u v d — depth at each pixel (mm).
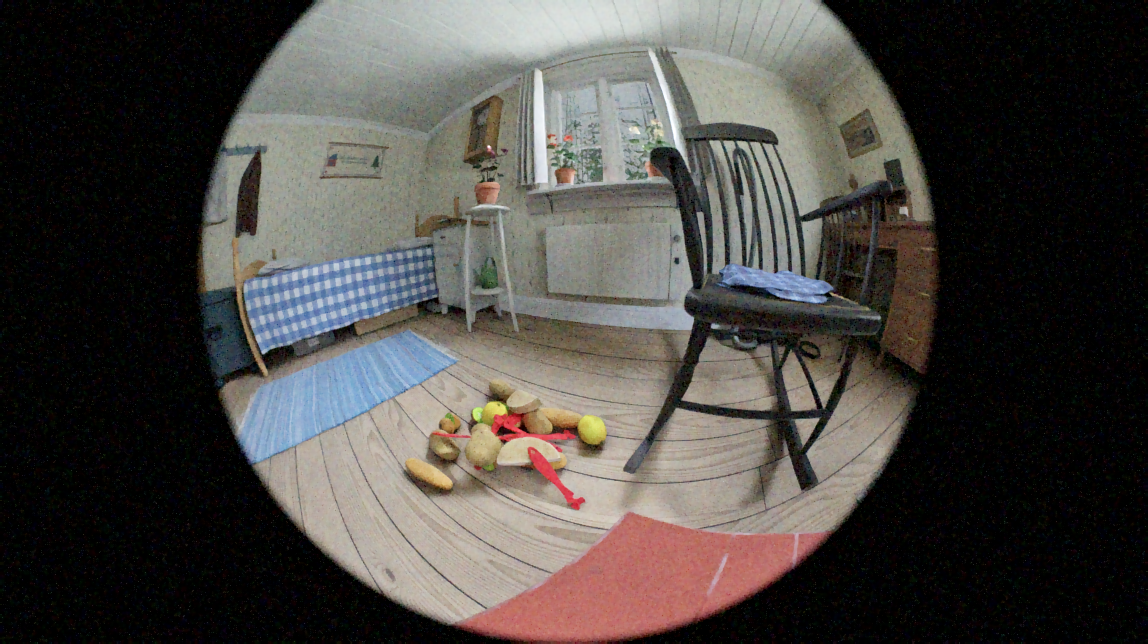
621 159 1121
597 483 247
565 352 893
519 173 1180
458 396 530
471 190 1468
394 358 638
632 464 229
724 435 273
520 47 702
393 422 296
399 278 1015
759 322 163
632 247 1000
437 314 1330
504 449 288
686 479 192
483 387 606
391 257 956
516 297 1421
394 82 513
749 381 436
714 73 538
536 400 424
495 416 391
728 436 262
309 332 274
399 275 1016
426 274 1245
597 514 156
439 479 167
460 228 1097
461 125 1448
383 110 766
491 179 1093
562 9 326
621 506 169
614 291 1075
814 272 519
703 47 396
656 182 851
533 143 1126
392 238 1578
